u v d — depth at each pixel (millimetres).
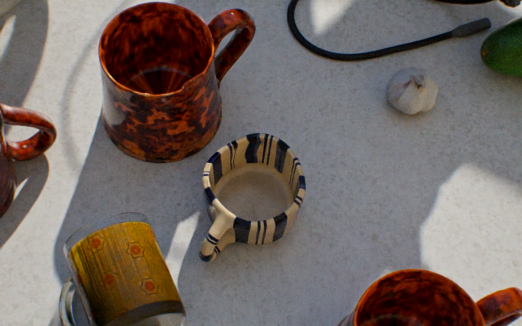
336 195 827
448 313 714
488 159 854
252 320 764
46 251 786
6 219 800
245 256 793
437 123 872
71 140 843
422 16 936
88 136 846
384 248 803
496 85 897
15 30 903
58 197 813
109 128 832
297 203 758
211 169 776
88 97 867
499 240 813
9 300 763
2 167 751
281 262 792
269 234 768
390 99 858
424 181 839
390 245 805
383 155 851
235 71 891
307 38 915
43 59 887
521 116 880
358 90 886
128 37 818
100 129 850
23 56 887
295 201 757
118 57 829
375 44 915
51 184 819
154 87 868
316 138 857
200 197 820
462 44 921
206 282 779
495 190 838
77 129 849
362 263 795
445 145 860
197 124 807
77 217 804
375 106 878
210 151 844
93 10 920
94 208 809
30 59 886
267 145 795
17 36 899
